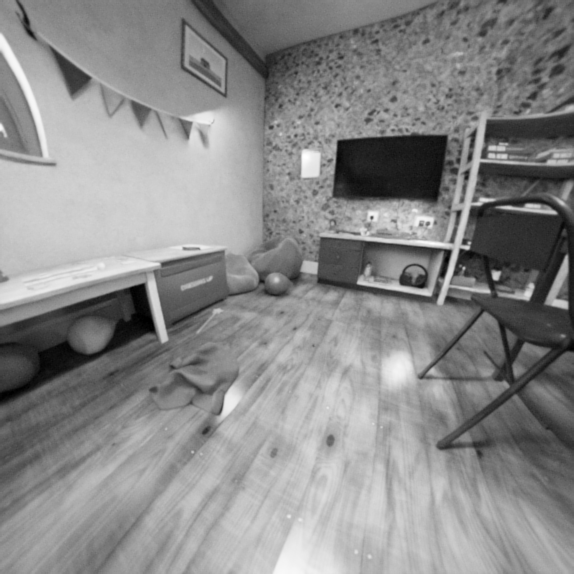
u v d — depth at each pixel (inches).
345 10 54.16
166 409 25.75
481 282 69.43
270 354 39.40
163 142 50.73
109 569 11.12
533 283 58.39
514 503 14.88
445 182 66.00
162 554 11.84
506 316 19.04
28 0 24.85
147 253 46.62
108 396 26.39
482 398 27.83
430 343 43.69
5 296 18.24
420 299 68.65
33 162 27.43
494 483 16.46
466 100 54.39
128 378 30.47
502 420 23.52
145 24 36.29
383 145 67.22
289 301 65.52
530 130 45.42
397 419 25.73
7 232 26.28
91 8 29.21
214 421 25.00
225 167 74.88
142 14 35.31
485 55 48.35
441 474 18.21
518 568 12.02
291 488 17.95
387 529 14.08
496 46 46.88
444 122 59.87
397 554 12.41
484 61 48.82
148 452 19.90
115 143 39.92
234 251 90.52
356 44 62.74
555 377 30.18
